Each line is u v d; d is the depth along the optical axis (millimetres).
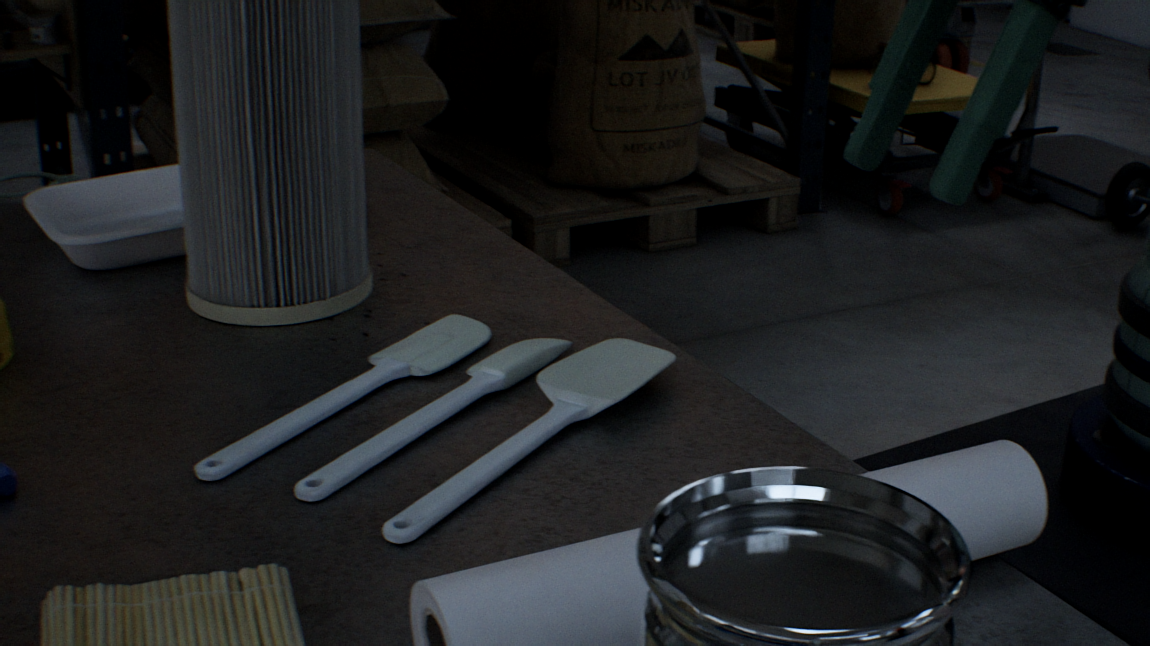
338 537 707
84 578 658
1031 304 3543
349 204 949
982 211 4222
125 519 710
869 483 471
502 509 742
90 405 824
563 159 3682
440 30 4080
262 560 684
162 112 3590
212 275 935
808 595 435
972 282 3658
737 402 872
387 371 866
